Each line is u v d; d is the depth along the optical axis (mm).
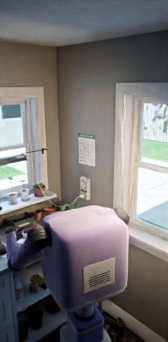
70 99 2630
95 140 2494
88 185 2639
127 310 2623
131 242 2397
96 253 1477
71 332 1758
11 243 1828
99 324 1729
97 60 2297
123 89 2147
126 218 1706
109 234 1497
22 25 1660
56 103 2761
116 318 2738
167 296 2243
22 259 1588
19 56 2411
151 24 1654
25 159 2494
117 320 2514
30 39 2176
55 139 2841
